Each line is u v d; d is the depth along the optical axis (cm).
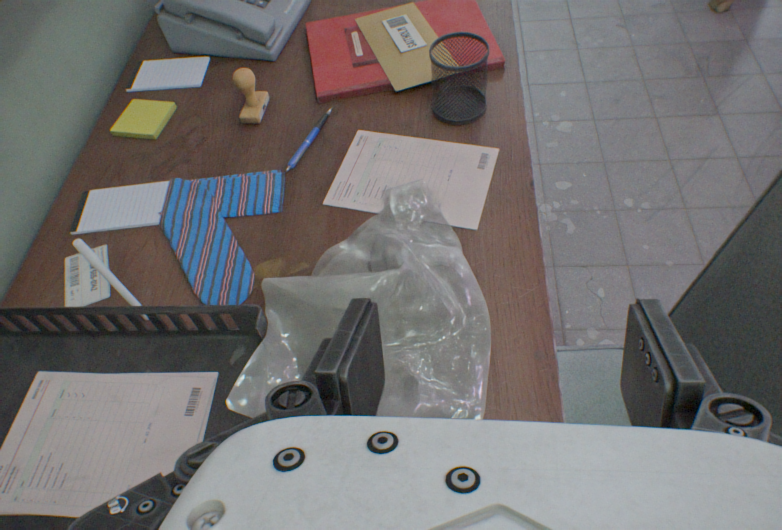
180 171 80.6
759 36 202.9
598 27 214.6
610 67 200.3
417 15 95.0
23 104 74.5
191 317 60.7
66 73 83.0
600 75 198.3
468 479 7.8
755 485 7.5
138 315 66.8
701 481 7.6
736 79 190.8
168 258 71.5
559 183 171.0
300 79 90.5
